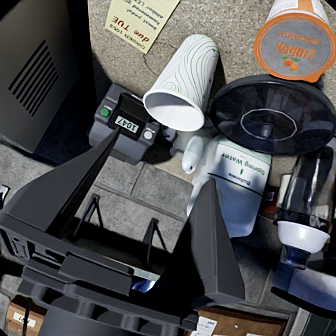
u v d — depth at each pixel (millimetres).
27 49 278
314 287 506
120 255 508
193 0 203
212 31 232
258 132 278
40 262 71
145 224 628
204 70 227
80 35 402
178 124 277
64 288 71
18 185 539
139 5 230
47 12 272
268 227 759
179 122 277
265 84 193
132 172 639
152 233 589
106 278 76
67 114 606
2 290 487
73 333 76
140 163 651
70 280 73
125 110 418
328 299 457
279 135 264
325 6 145
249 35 218
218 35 234
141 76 373
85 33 396
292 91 187
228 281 101
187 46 236
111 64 370
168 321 76
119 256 495
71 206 97
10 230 67
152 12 234
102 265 78
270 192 639
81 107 626
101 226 590
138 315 75
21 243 75
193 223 142
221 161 425
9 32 221
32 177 553
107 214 600
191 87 212
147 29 263
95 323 80
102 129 427
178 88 208
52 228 83
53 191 84
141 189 640
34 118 404
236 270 107
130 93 420
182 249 140
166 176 670
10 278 496
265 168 436
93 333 78
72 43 403
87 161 101
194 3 206
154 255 623
